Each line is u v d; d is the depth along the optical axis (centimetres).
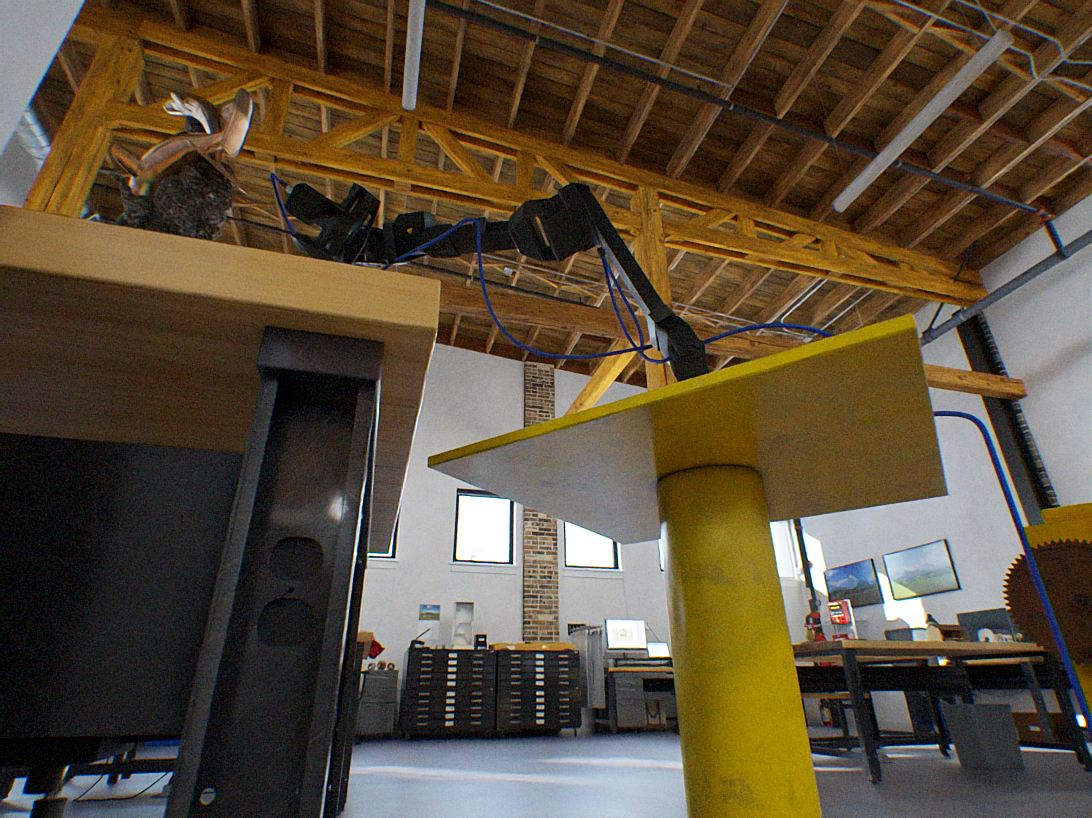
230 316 38.7
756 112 535.9
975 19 495.7
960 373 635.6
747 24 512.6
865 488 65.7
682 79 560.9
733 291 828.8
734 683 50.2
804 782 47.8
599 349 984.8
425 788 327.7
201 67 539.3
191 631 35.4
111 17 514.6
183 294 36.6
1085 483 590.6
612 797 295.5
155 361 43.9
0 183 588.9
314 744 31.6
